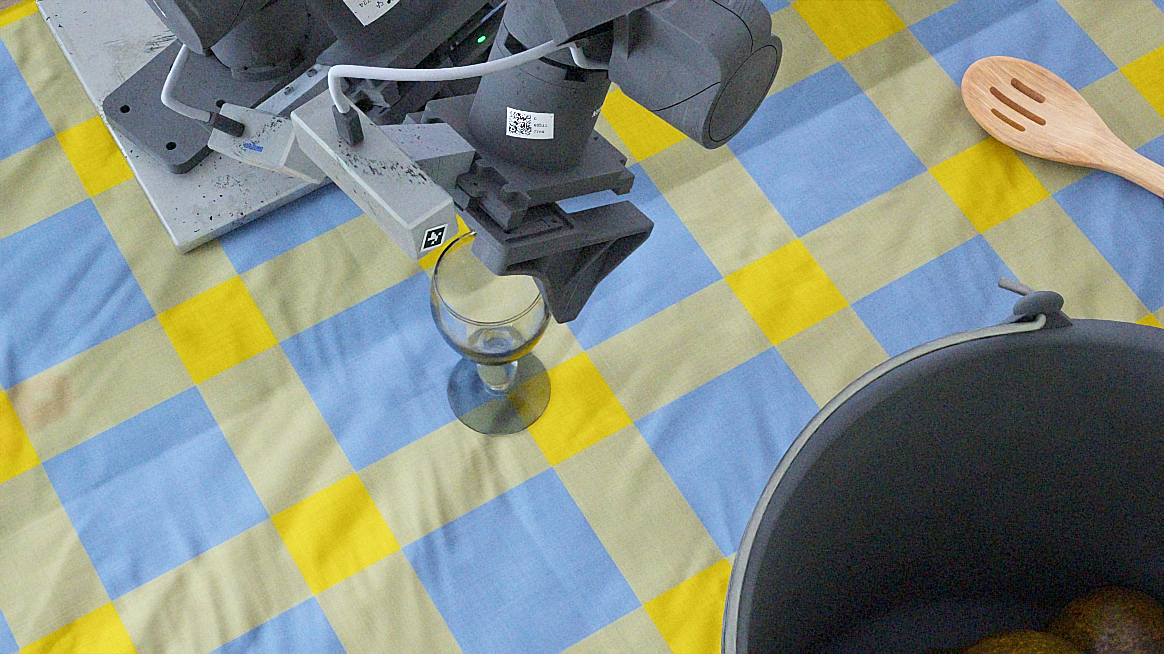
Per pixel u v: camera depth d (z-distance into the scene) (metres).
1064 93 1.132
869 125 1.138
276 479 1.025
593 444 1.035
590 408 1.046
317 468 1.028
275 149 0.917
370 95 0.945
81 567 1.000
